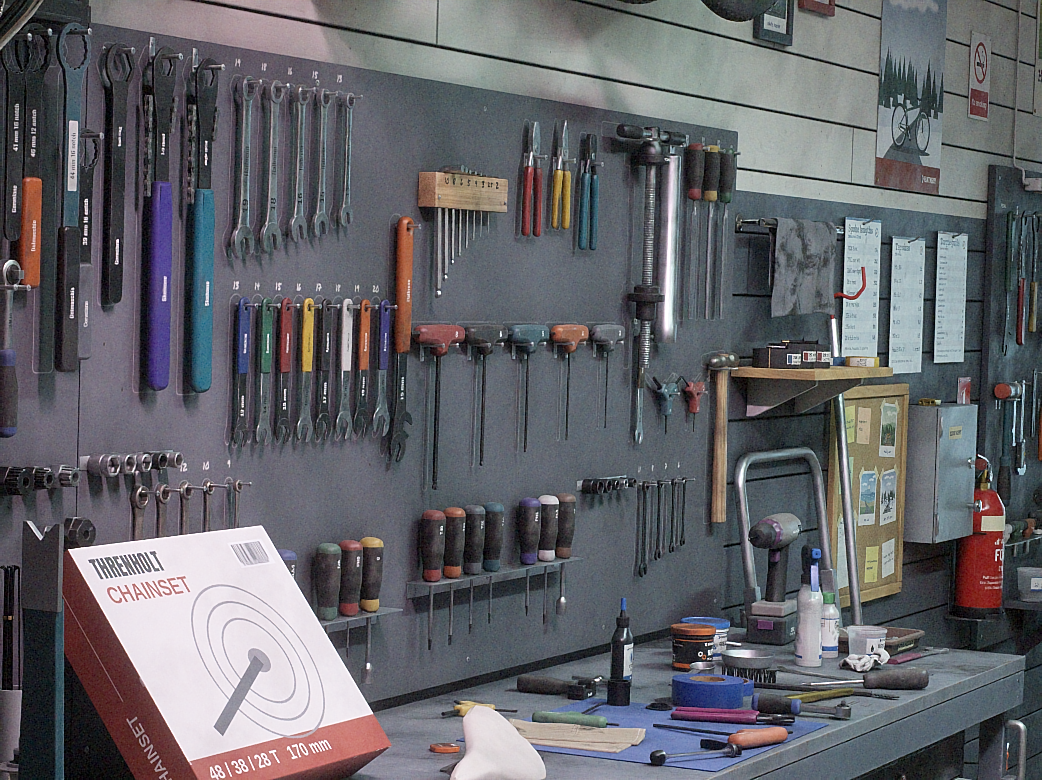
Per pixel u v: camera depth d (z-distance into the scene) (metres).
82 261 3.025
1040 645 6.761
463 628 3.930
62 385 3.033
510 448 4.038
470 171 3.789
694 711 3.776
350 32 3.598
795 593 5.194
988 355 6.184
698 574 4.711
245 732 2.997
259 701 3.058
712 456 4.741
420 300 3.767
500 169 3.964
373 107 3.624
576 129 4.187
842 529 5.383
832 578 5.193
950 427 5.746
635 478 4.384
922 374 5.821
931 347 5.868
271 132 3.367
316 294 3.516
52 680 2.352
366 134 3.611
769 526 4.521
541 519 4.093
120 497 3.144
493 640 4.018
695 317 4.643
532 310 4.081
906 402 5.684
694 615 4.703
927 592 5.924
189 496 3.259
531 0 4.069
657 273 4.474
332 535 3.582
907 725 4.004
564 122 4.111
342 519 3.604
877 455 5.553
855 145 5.375
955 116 5.938
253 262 3.376
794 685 4.063
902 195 5.646
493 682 4.050
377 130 3.637
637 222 4.408
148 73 3.153
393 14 3.698
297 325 3.477
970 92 6.017
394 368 3.710
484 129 3.913
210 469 3.312
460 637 3.923
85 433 3.077
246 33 3.372
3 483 2.918
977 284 6.142
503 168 3.973
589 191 4.240
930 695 4.089
